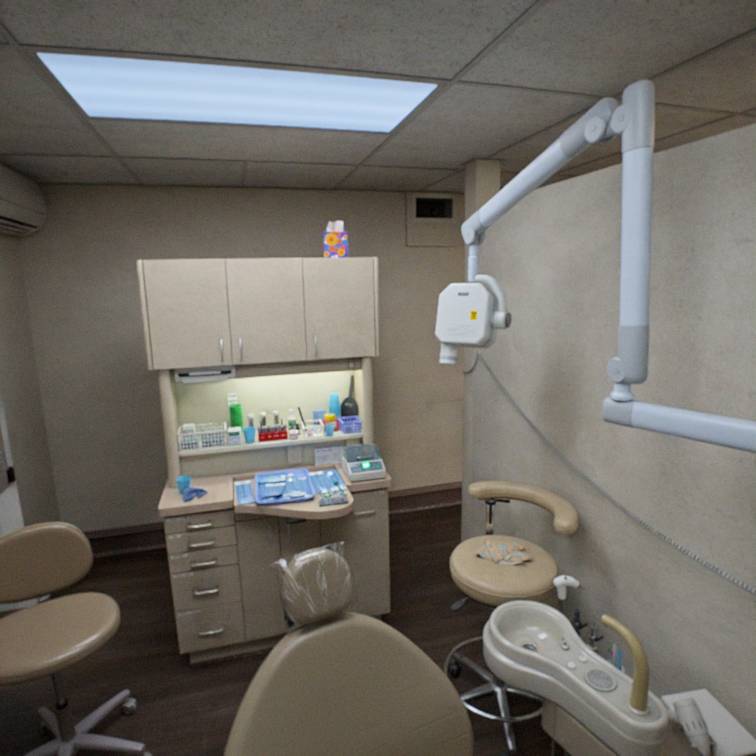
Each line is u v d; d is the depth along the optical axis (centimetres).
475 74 153.5
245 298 228.9
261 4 111.4
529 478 235.6
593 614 196.9
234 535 228.9
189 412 260.4
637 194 121.2
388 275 365.0
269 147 232.8
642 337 125.3
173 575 224.2
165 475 346.3
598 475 188.9
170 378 229.5
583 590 202.0
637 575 172.6
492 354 261.5
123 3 108.8
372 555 250.5
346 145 232.6
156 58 135.9
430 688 124.0
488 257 258.0
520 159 265.9
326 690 115.9
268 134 212.1
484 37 129.3
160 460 343.6
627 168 122.7
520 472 243.0
